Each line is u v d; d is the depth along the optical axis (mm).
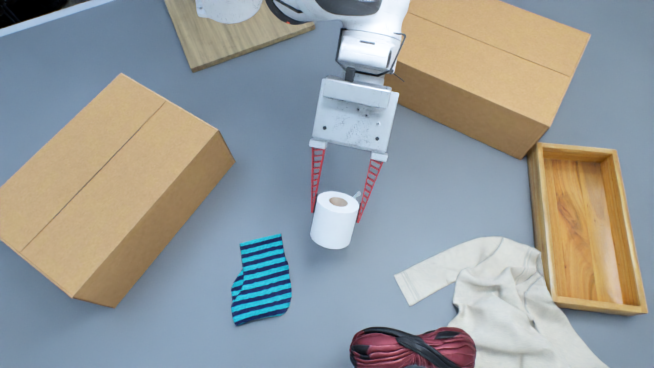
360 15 522
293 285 734
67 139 727
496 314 662
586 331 687
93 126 737
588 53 936
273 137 866
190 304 725
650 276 722
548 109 723
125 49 983
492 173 815
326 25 996
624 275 698
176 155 706
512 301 672
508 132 777
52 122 899
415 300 714
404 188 807
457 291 718
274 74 937
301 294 727
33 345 704
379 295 722
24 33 1015
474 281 703
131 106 753
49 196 680
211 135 721
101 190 682
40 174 698
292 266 748
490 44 789
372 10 521
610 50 938
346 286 730
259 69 945
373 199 800
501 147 824
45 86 943
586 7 996
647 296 708
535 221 754
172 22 1016
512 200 790
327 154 845
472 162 827
